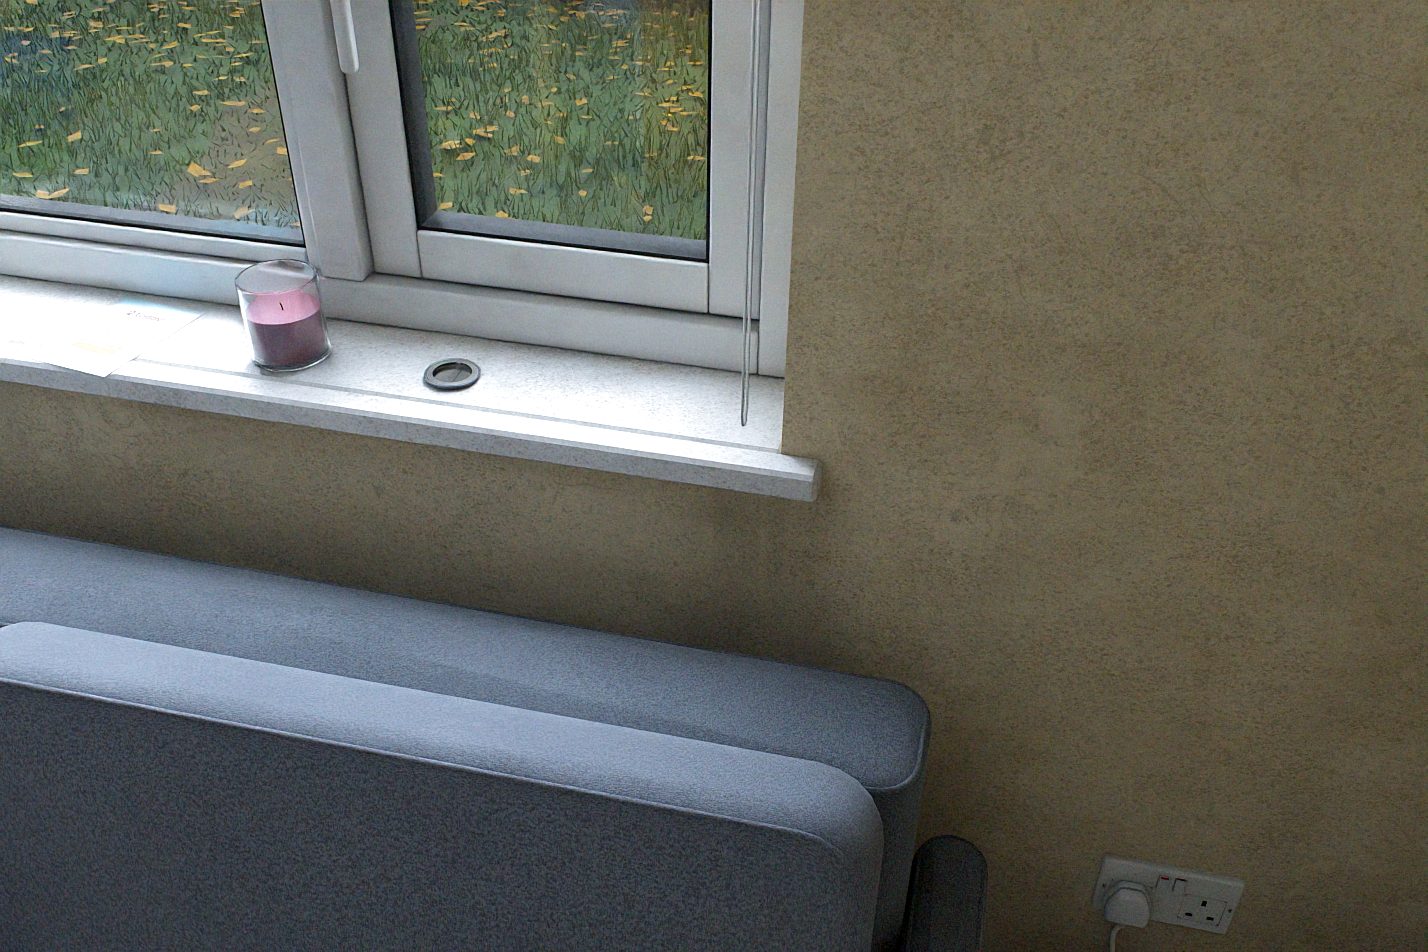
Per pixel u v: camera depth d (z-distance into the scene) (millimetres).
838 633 1310
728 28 1146
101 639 1170
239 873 1103
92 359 1326
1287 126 938
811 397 1162
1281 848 1330
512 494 1310
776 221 1216
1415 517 1087
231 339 1367
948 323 1089
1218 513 1129
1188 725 1269
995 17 944
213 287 1418
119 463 1420
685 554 1300
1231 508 1123
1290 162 952
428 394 1279
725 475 1189
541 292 1345
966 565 1225
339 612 1238
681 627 1357
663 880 1012
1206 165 967
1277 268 997
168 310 1417
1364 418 1049
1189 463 1109
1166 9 914
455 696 1159
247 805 1083
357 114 1280
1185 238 1001
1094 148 980
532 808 1024
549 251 1315
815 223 1067
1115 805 1351
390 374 1311
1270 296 1011
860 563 1253
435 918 1070
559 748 1052
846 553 1251
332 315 1401
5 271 1476
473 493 1322
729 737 1119
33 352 1336
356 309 1388
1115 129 968
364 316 1391
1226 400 1068
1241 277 1008
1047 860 1421
